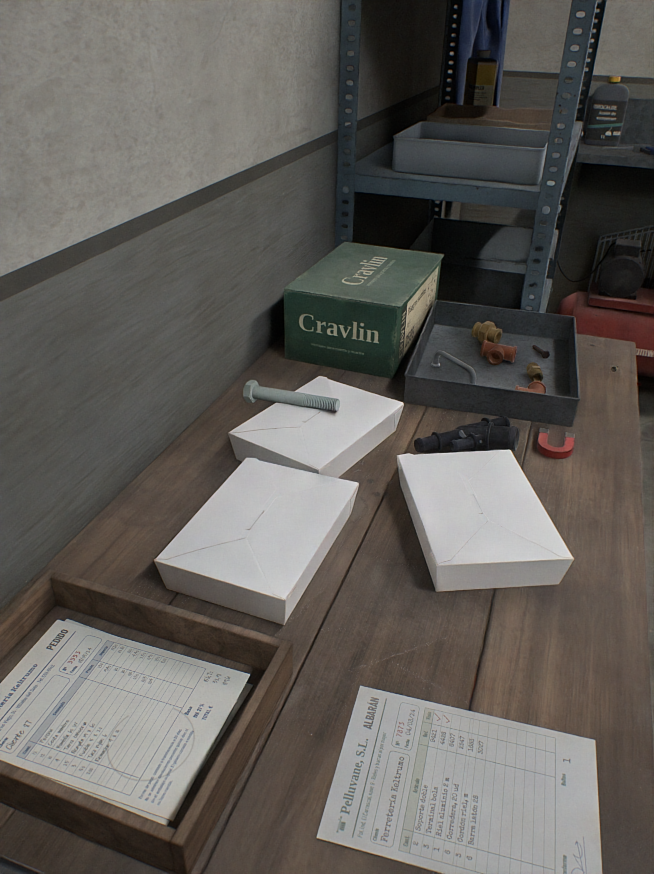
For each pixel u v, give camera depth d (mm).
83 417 824
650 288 3031
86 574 794
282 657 643
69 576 725
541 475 981
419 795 581
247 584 719
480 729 635
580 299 2862
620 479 977
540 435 1049
